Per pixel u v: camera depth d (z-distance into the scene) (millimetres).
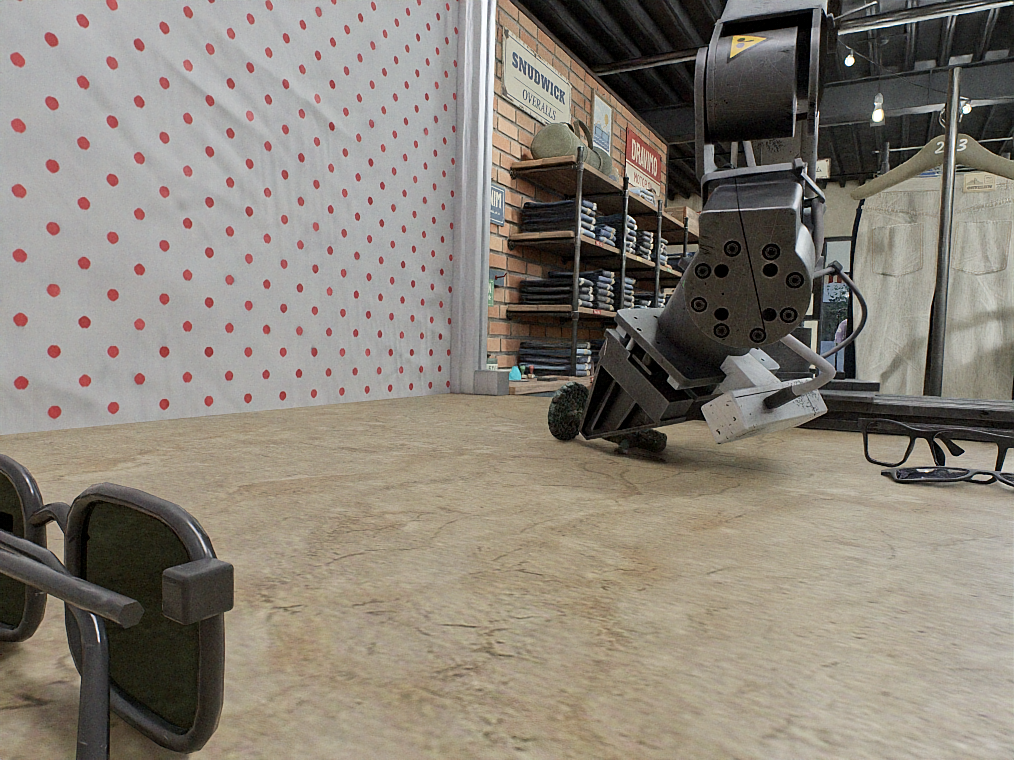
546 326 3758
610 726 137
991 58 4603
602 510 318
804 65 438
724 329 352
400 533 271
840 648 177
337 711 140
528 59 3408
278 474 380
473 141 989
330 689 149
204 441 491
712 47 374
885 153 1824
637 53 4564
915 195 2000
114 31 552
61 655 161
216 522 279
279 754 125
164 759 123
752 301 341
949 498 366
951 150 1678
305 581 214
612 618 192
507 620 188
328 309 786
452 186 1002
